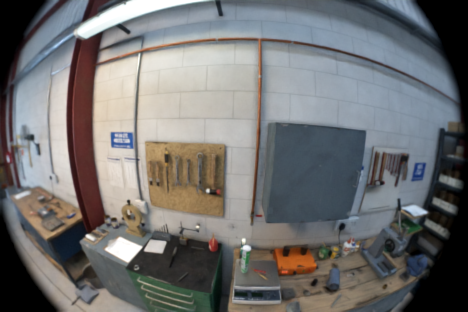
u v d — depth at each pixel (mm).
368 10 748
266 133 1028
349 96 921
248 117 1025
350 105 930
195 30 964
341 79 910
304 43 868
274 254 1012
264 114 1011
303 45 906
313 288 687
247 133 1041
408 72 785
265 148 1043
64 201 1398
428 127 818
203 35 966
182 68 1018
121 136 1145
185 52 998
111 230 1140
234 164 1080
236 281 739
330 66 906
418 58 725
